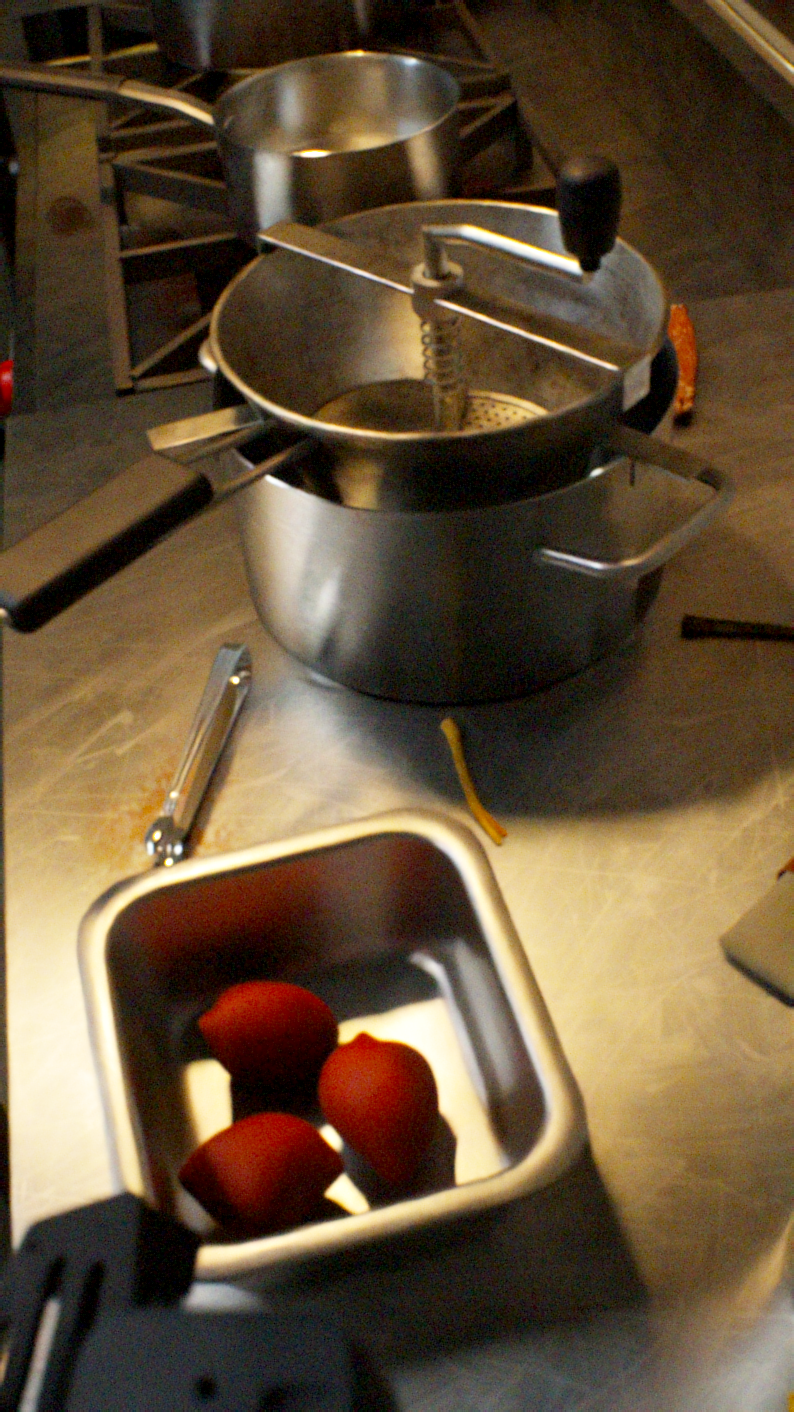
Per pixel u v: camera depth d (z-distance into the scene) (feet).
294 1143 1.713
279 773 2.306
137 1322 0.734
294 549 2.240
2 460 7.950
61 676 2.501
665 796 2.212
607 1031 1.936
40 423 3.050
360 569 2.186
